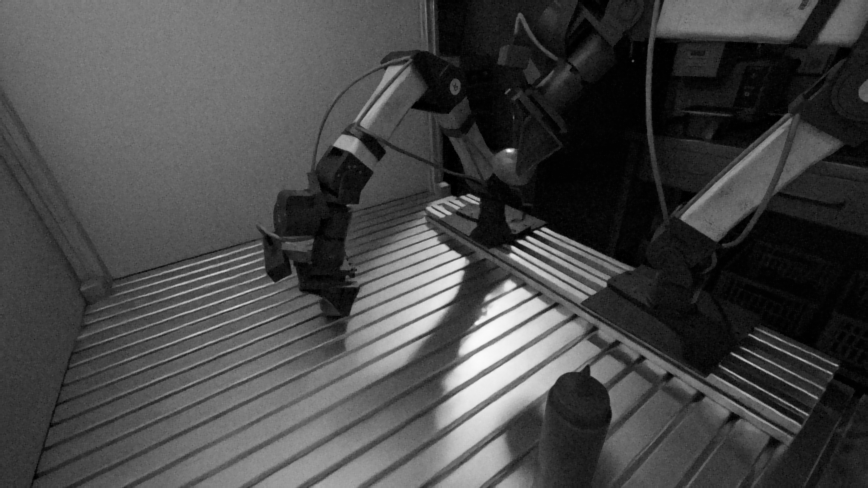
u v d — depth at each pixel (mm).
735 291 1495
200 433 486
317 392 548
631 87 4624
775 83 1419
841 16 349
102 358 615
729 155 1265
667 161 1448
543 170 2993
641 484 408
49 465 456
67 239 734
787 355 515
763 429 454
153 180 804
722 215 478
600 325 622
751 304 1407
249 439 475
